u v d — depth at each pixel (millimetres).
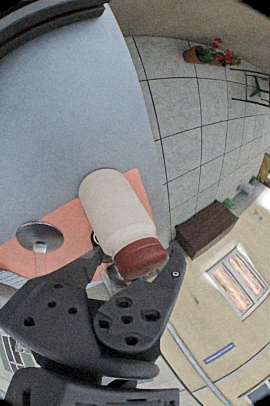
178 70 601
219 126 1117
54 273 64
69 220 168
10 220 126
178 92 743
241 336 887
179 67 582
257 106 1070
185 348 1059
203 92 786
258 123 1335
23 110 68
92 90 84
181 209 1852
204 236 1827
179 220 2052
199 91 773
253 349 575
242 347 720
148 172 173
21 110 67
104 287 821
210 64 561
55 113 85
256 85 753
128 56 67
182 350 1046
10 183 102
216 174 1683
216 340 1031
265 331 706
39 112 77
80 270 71
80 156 123
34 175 112
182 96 776
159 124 897
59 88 71
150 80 627
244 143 1510
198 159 1328
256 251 1756
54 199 140
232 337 951
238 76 679
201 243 1772
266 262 1532
